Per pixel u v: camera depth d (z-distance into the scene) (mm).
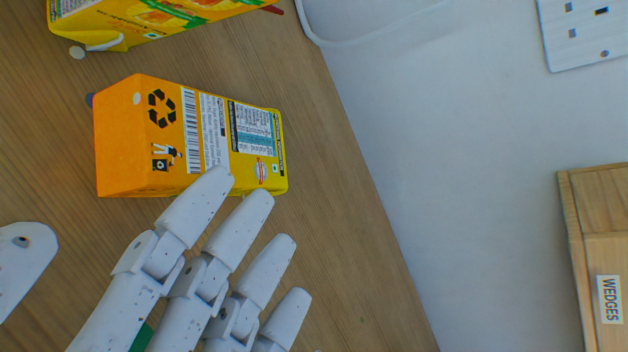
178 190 190
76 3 160
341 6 395
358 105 449
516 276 492
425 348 539
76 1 160
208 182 130
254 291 141
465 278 527
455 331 592
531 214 438
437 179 461
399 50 397
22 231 68
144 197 207
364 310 401
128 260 113
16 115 161
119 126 175
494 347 578
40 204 164
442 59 385
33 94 168
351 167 424
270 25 332
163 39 233
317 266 338
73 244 173
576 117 366
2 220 151
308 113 364
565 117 369
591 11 310
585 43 324
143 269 116
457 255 511
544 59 350
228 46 282
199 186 128
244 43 298
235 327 135
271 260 148
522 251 469
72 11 162
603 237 303
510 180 426
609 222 313
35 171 164
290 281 303
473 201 458
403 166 470
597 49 323
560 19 322
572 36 326
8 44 162
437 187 467
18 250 63
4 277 58
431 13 333
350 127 437
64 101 178
